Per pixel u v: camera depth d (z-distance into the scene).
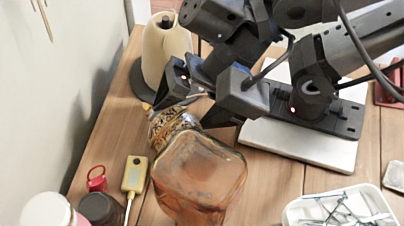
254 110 0.606
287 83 0.824
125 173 0.731
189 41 0.764
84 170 0.751
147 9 1.057
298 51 0.695
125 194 0.728
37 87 0.631
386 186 0.735
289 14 0.598
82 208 0.657
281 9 0.576
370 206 0.616
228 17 0.605
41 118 0.661
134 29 0.927
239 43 0.631
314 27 2.126
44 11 0.558
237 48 0.635
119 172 0.749
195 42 0.909
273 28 0.622
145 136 0.788
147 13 1.063
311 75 0.670
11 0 0.529
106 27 0.864
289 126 0.785
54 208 0.480
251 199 0.726
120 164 0.758
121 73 0.864
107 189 0.733
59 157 0.752
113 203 0.670
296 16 0.601
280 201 0.724
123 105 0.823
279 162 0.763
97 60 0.848
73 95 0.764
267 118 0.793
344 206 0.631
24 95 0.599
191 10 0.599
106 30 0.867
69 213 0.479
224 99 0.589
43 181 0.707
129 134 0.790
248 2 0.615
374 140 0.789
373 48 0.634
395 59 0.824
